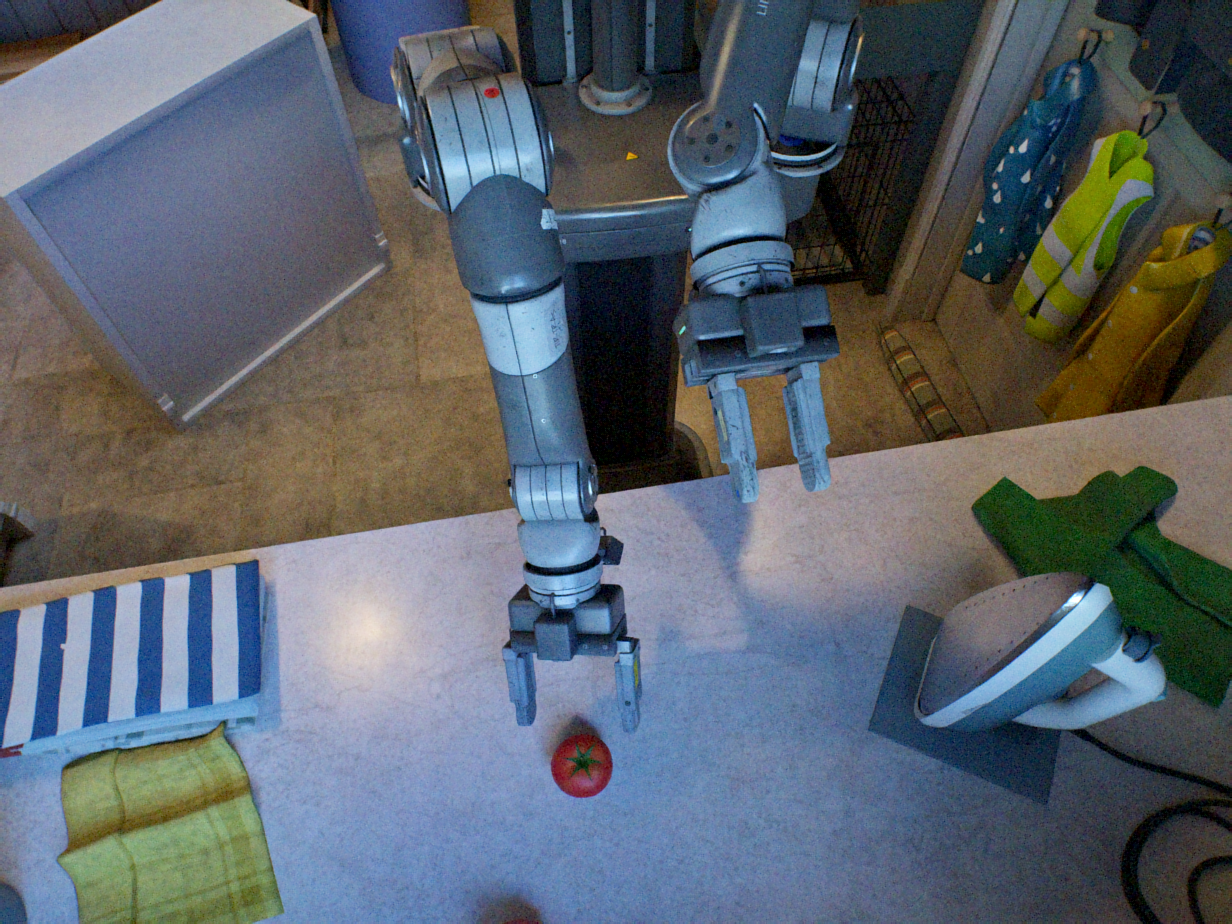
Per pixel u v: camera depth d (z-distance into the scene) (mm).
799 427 565
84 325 1957
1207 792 807
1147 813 797
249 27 1818
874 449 2135
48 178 1569
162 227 1836
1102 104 1581
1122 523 930
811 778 818
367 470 2102
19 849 779
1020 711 754
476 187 567
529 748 834
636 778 818
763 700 859
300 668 877
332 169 2133
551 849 783
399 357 2299
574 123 995
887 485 998
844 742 836
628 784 815
